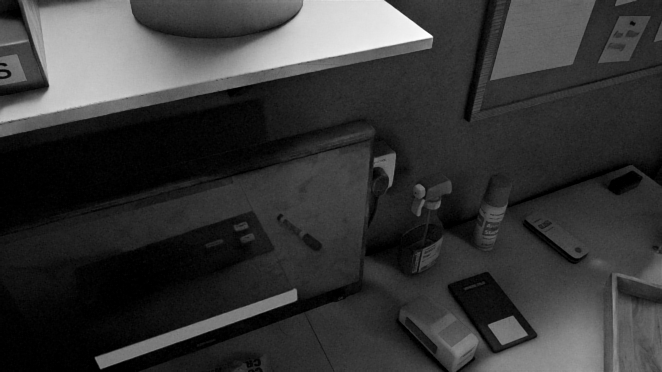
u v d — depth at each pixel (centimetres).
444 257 115.7
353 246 81.8
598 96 118.6
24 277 59.1
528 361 96.8
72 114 38.6
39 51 40.0
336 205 74.3
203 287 72.9
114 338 71.5
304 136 67.8
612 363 91.5
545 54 100.2
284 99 82.7
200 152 82.0
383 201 108.5
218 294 75.1
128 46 45.8
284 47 46.2
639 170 140.9
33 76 39.4
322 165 68.4
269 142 66.6
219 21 46.1
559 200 130.9
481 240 115.7
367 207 77.7
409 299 107.0
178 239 65.6
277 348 97.8
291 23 50.0
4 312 60.9
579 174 136.2
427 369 95.2
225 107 79.0
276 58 44.7
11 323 62.3
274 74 43.9
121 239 61.8
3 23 48.0
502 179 107.8
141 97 40.1
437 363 95.7
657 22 109.4
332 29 49.3
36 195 74.5
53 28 48.3
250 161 63.7
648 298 106.4
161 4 45.7
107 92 40.0
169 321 74.2
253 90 79.3
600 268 114.3
